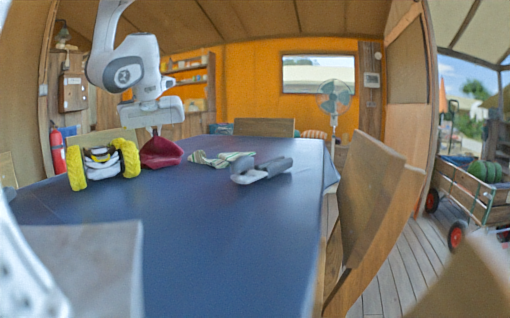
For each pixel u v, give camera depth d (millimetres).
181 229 266
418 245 1115
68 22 2185
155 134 604
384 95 2594
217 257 213
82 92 1101
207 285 169
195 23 2766
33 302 53
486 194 675
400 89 1965
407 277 859
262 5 2336
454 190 1081
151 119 555
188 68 3187
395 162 269
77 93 1060
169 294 151
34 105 758
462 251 68
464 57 1939
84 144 644
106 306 102
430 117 1315
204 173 516
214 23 2777
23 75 625
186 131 3147
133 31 2854
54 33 2051
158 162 536
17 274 51
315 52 2803
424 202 1434
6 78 494
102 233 200
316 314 386
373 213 293
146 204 332
